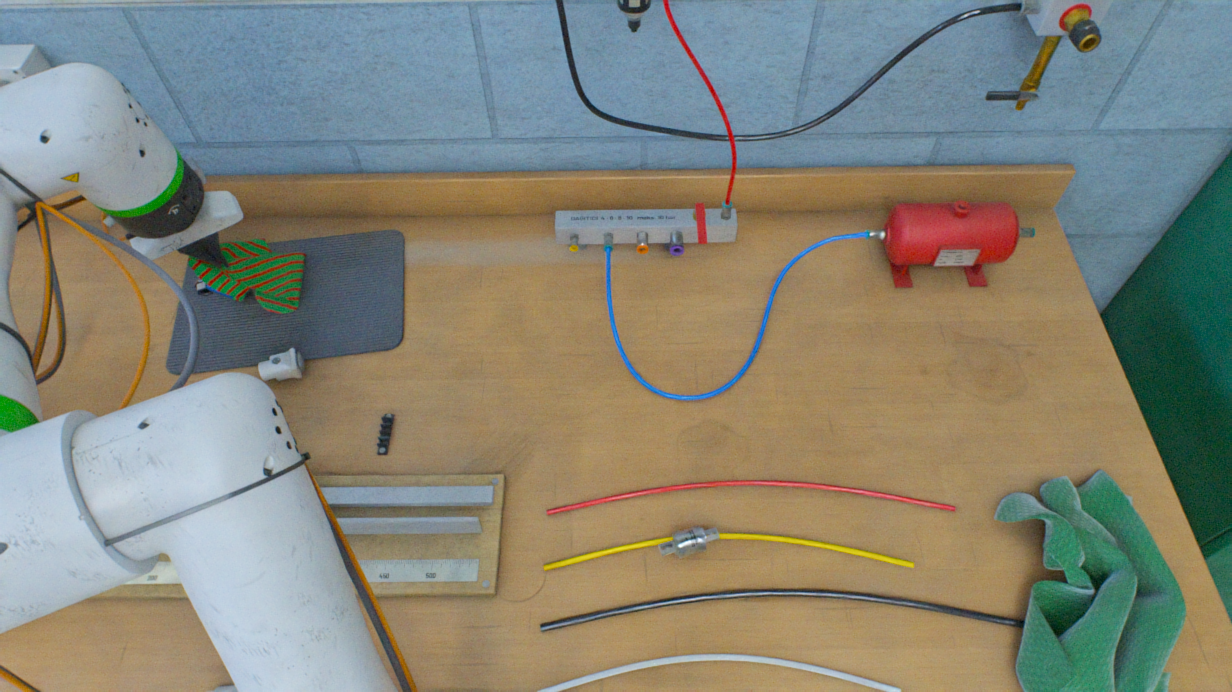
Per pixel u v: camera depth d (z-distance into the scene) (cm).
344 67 97.5
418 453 94.5
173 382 100.6
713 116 103.8
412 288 108.6
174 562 54.2
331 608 56.4
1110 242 124.0
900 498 89.7
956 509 89.5
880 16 92.1
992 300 106.0
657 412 97.1
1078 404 96.9
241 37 94.1
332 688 55.5
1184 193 115.4
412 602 84.5
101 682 80.5
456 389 99.4
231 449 53.1
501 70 98.0
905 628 82.3
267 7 91.0
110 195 80.4
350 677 56.5
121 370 101.8
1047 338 102.4
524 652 81.5
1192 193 115.5
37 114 72.2
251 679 54.4
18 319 106.6
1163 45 95.4
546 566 85.9
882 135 106.5
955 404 97.1
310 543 56.0
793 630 82.3
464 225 115.0
